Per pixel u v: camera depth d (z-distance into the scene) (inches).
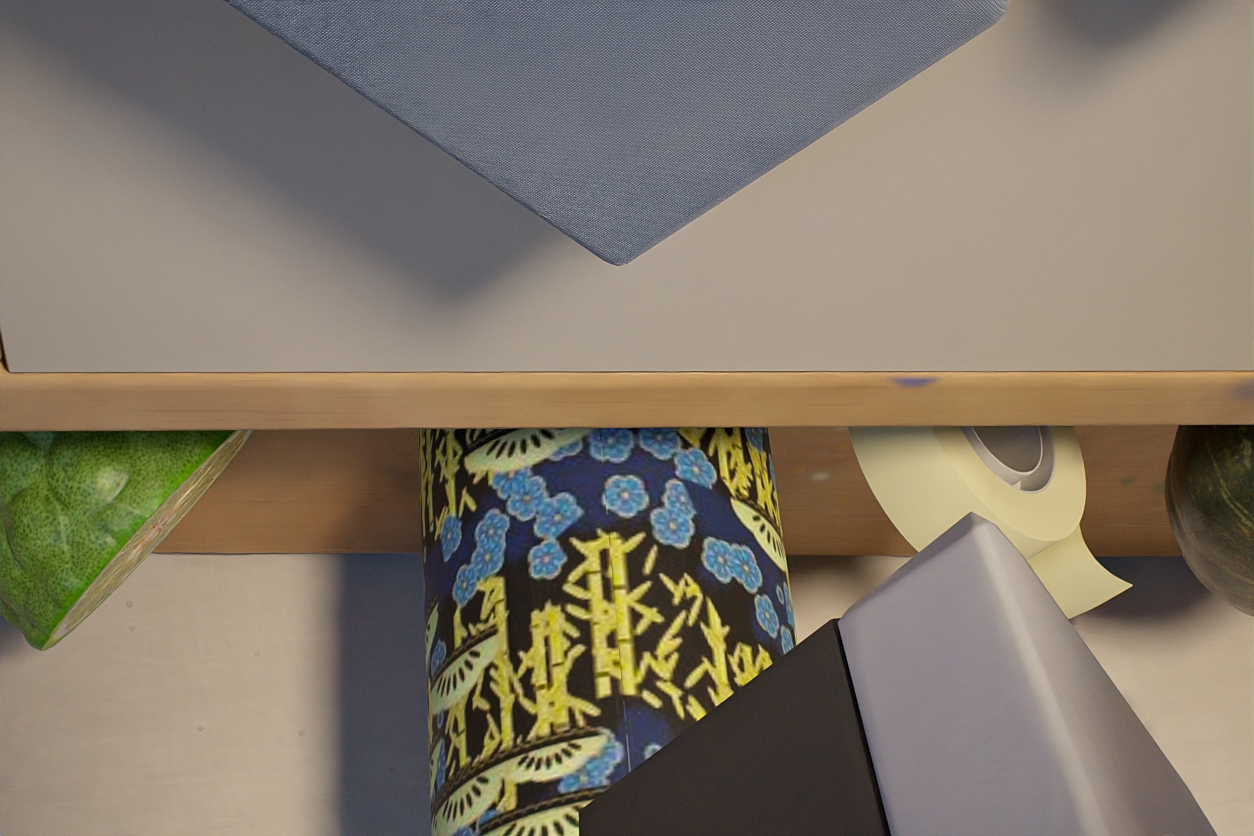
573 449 15.45
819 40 9.02
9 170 11.24
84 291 12.14
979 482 15.87
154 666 18.94
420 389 13.21
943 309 13.08
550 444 15.51
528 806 14.14
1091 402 14.05
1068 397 13.98
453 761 14.87
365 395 13.20
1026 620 2.08
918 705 2.05
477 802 14.47
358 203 11.73
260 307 12.42
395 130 11.27
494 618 15.02
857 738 2.08
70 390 12.87
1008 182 12.12
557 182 9.62
